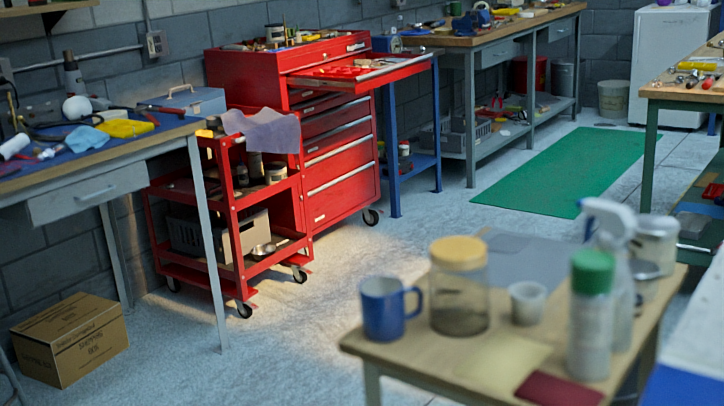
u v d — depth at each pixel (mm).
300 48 3053
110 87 2887
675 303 2800
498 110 5230
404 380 1208
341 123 3376
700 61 2903
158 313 3028
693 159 4420
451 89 5070
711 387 982
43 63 2621
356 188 3561
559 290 1341
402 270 3249
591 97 5797
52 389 2547
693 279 2973
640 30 4910
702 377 1001
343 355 2620
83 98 2481
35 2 2413
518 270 1427
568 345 1074
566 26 5037
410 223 3771
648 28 4874
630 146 4745
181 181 3112
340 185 3447
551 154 4704
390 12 4406
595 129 5191
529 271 1420
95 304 2717
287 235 3211
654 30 4855
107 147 2123
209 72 3227
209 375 2560
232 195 2688
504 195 4047
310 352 2655
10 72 2493
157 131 2269
